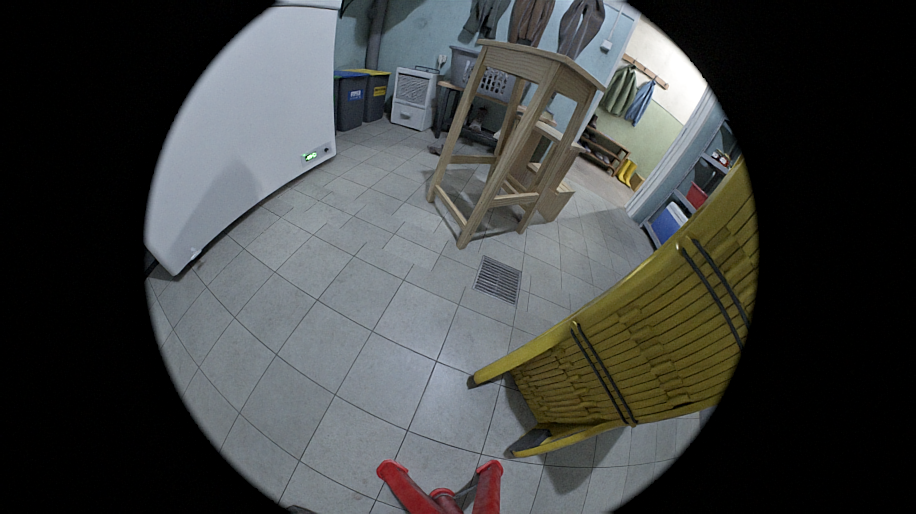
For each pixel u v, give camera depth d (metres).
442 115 1.422
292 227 0.696
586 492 0.318
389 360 0.509
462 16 1.041
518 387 0.523
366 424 0.391
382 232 0.792
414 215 0.899
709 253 0.141
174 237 0.347
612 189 2.111
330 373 0.444
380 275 0.671
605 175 2.472
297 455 0.288
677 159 1.141
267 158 0.629
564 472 0.370
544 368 0.425
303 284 0.574
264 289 0.521
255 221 0.662
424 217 0.906
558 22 0.879
